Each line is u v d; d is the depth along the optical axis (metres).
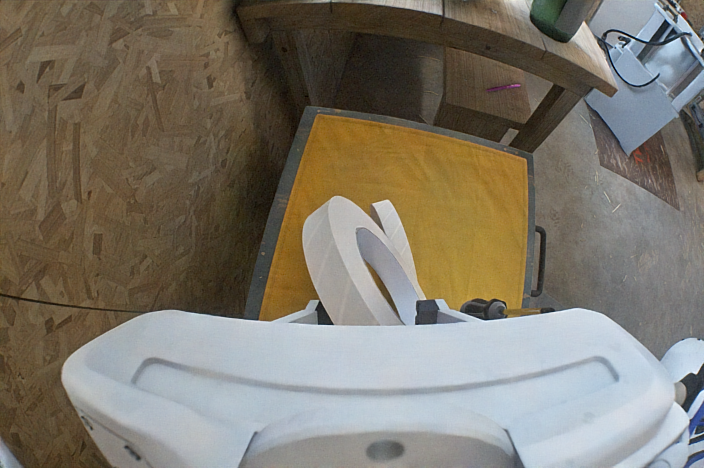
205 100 0.365
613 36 1.155
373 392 0.064
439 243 0.399
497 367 0.067
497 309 0.271
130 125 0.237
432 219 0.408
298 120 0.788
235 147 0.494
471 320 0.113
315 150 0.445
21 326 0.111
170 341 0.080
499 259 0.388
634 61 0.657
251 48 0.435
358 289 0.122
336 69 1.041
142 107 0.247
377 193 0.421
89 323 0.211
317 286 0.130
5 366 0.078
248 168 0.567
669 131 1.081
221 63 0.369
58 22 0.086
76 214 0.187
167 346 0.076
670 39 0.357
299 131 0.457
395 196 0.419
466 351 0.077
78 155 0.175
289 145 0.769
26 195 0.118
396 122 0.452
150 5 0.185
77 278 0.194
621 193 0.984
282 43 0.452
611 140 1.059
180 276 0.399
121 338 0.069
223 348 0.080
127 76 0.206
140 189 0.282
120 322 0.266
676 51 0.381
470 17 0.297
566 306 0.887
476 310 0.310
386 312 0.134
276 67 0.558
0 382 0.064
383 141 0.443
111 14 0.142
